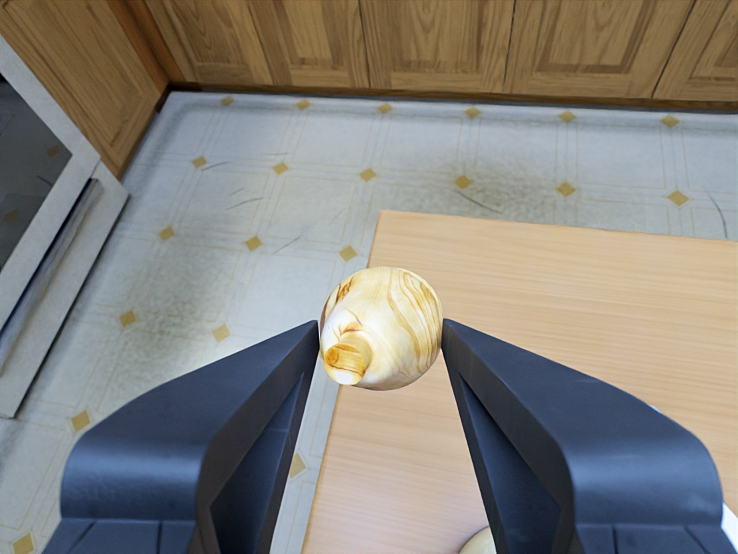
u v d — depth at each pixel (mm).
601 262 435
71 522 70
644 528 67
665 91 1499
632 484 67
